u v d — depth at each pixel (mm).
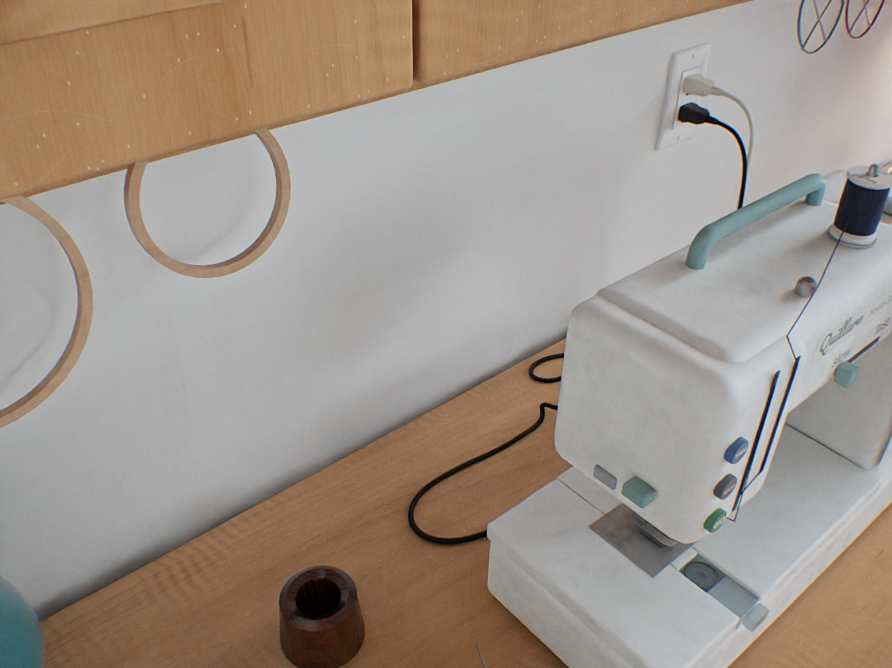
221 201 624
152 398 668
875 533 748
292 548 732
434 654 648
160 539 746
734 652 613
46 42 246
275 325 716
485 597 691
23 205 490
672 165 1012
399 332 827
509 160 814
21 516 638
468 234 826
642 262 1075
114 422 655
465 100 739
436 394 917
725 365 469
